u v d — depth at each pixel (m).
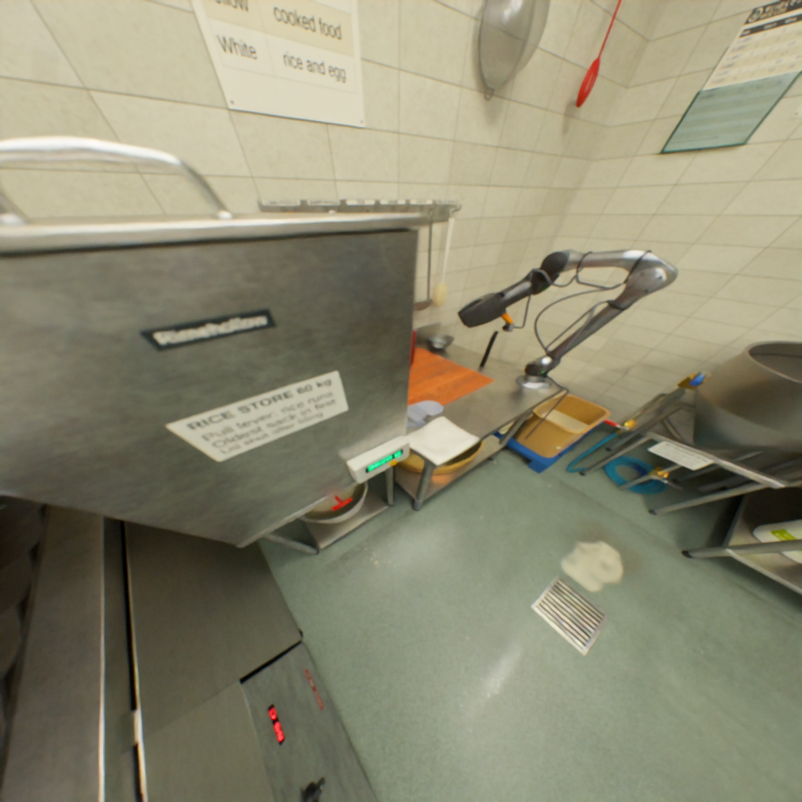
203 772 0.346
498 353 1.858
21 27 0.315
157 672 0.383
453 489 1.326
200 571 0.633
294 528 1.175
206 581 0.626
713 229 0.910
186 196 0.488
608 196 1.049
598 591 0.970
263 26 0.406
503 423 0.760
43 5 0.314
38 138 0.140
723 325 1.024
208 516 0.396
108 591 0.395
